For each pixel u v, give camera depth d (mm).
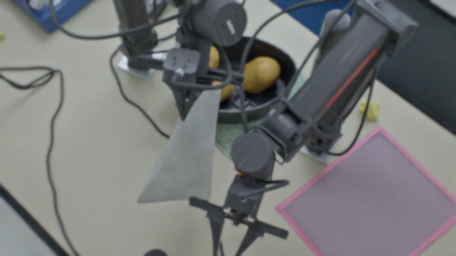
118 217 1180
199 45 816
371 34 877
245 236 875
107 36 797
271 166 880
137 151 1240
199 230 1165
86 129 1264
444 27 1591
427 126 1254
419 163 1214
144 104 1288
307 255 1142
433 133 1247
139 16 1110
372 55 905
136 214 1182
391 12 930
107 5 1402
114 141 1251
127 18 1090
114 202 1193
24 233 1021
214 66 1210
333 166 1214
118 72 1323
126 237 1162
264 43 1232
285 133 890
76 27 1376
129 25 1112
